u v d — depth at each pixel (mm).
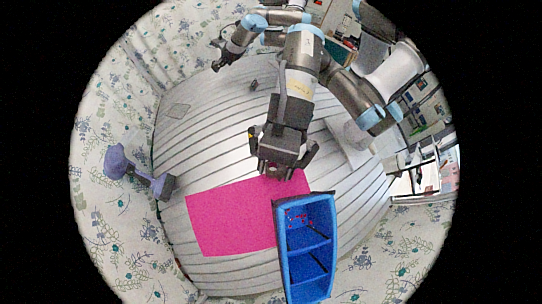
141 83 213
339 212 272
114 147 92
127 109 163
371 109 98
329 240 146
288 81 120
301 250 143
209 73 429
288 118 143
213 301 176
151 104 344
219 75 415
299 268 173
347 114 334
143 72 183
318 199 154
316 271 146
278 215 152
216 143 324
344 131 309
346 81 111
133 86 168
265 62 438
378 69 56
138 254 99
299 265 185
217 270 229
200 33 201
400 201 201
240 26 101
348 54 481
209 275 221
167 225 258
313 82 113
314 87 125
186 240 250
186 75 411
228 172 299
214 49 343
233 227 265
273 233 261
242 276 226
